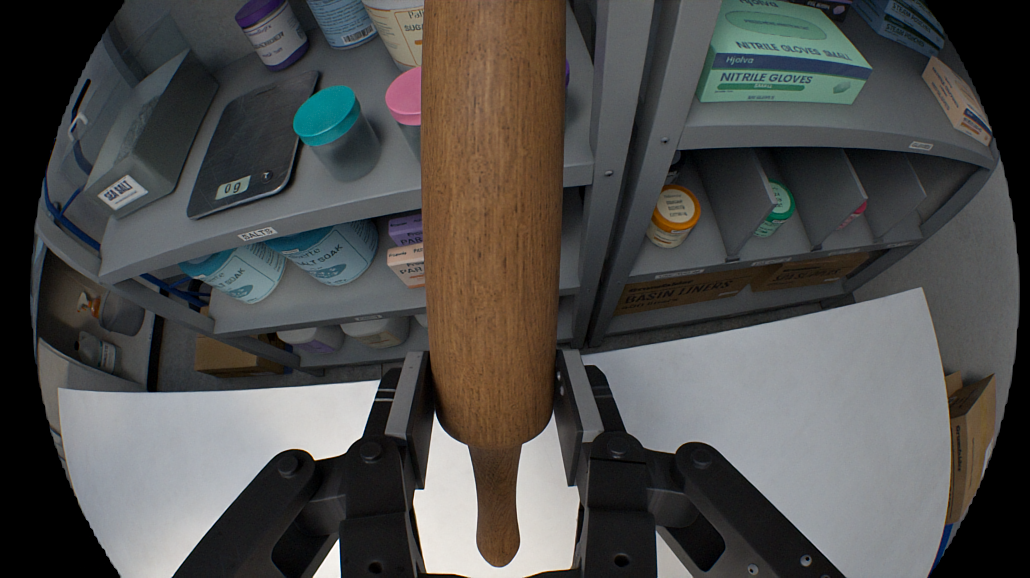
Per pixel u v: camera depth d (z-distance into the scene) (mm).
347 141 460
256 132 468
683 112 346
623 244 602
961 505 329
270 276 776
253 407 452
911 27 384
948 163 593
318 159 455
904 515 320
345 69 520
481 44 78
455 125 85
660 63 306
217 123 522
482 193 88
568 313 1140
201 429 444
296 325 783
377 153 447
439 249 96
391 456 80
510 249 93
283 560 69
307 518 73
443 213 93
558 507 391
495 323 98
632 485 75
